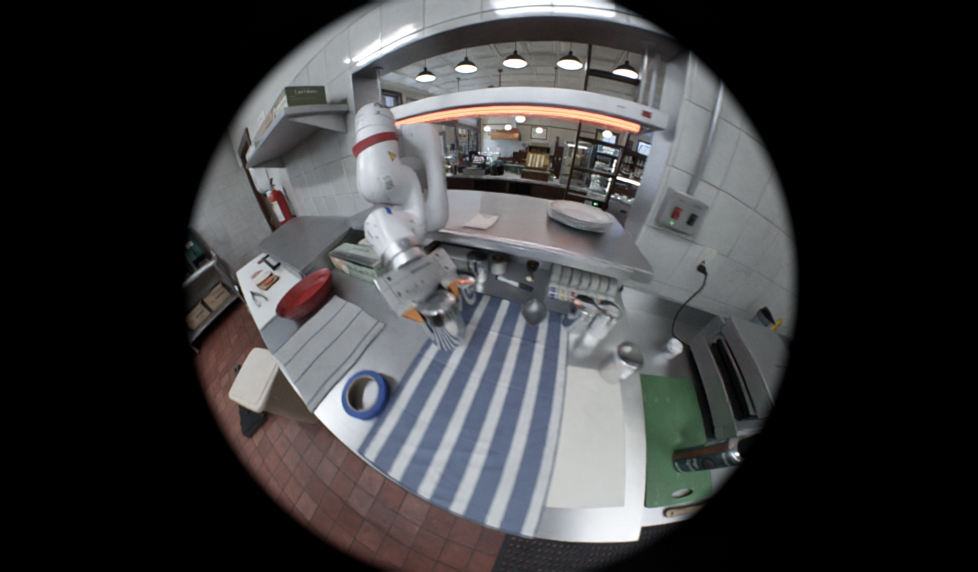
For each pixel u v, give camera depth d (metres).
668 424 0.291
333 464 0.607
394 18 0.201
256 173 0.806
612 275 0.406
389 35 0.249
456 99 0.398
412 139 0.299
